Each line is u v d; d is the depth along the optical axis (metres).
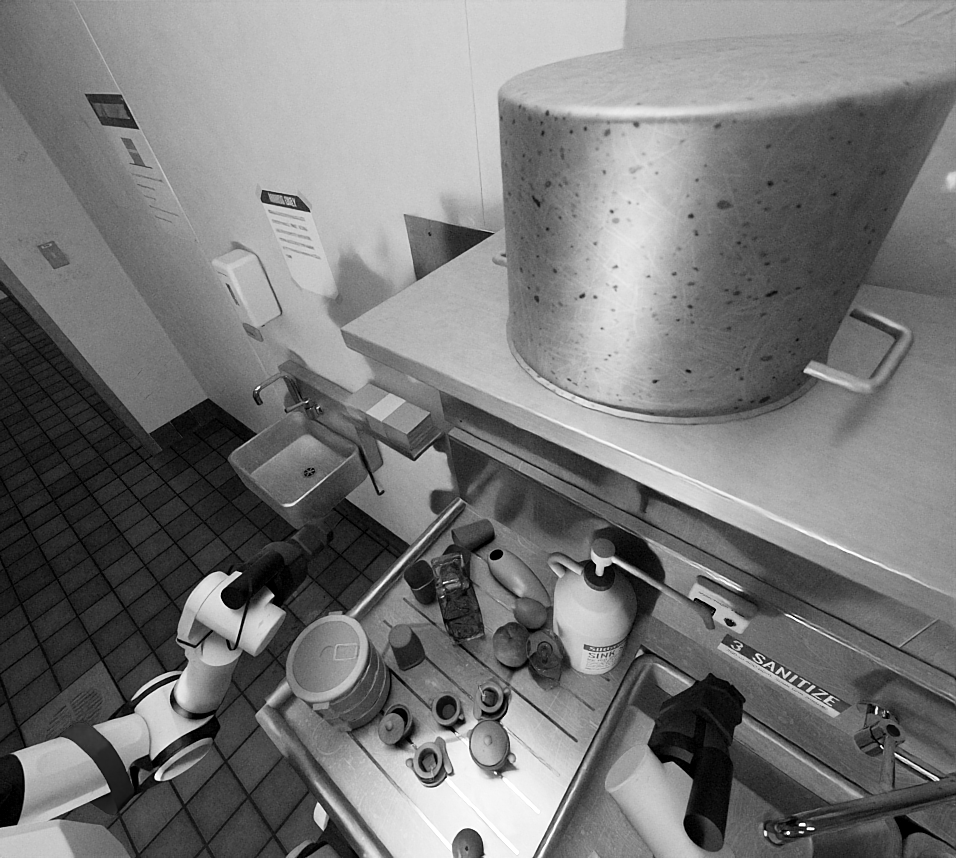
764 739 0.850
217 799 1.555
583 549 1.038
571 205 0.272
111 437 3.036
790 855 0.933
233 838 1.476
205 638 0.660
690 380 0.311
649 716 1.128
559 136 0.254
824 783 0.809
